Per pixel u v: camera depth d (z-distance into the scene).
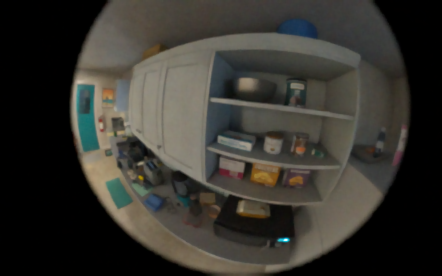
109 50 0.446
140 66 0.641
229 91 0.642
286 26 0.377
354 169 0.228
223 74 0.524
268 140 0.446
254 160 0.382
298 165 0.333
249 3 0.356
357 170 0.207
